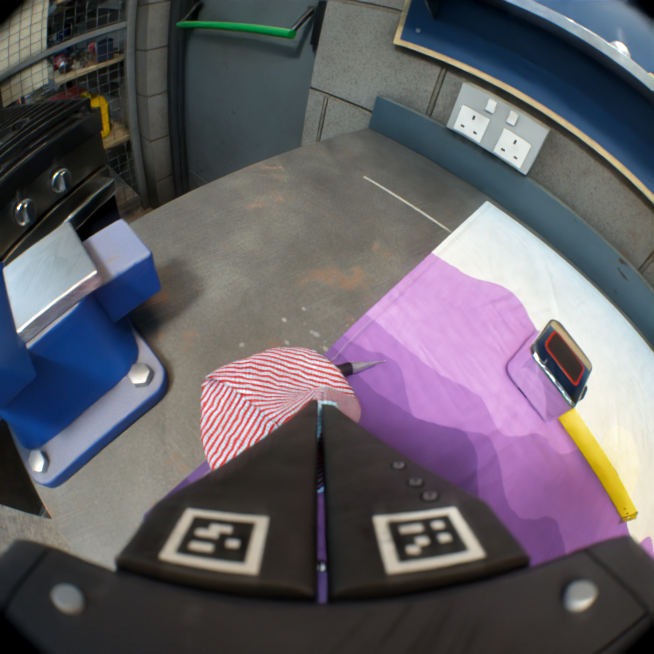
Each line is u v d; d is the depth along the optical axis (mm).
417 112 497
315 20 594
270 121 946
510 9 242
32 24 388
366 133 552
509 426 267
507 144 410
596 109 290
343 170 454
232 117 1039
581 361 273
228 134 1108
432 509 65
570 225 425
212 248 327
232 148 1142
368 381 271
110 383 209
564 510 225
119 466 195
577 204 417
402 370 283
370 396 264
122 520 174
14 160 334
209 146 1226
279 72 800
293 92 822
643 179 293
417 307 326
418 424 257
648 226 336
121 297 201
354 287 329
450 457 244
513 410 278
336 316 306
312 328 294
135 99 1095
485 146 439
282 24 676
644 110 229
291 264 332
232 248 331
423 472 85
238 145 1111
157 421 222
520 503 227
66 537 150
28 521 659
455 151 493
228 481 79
